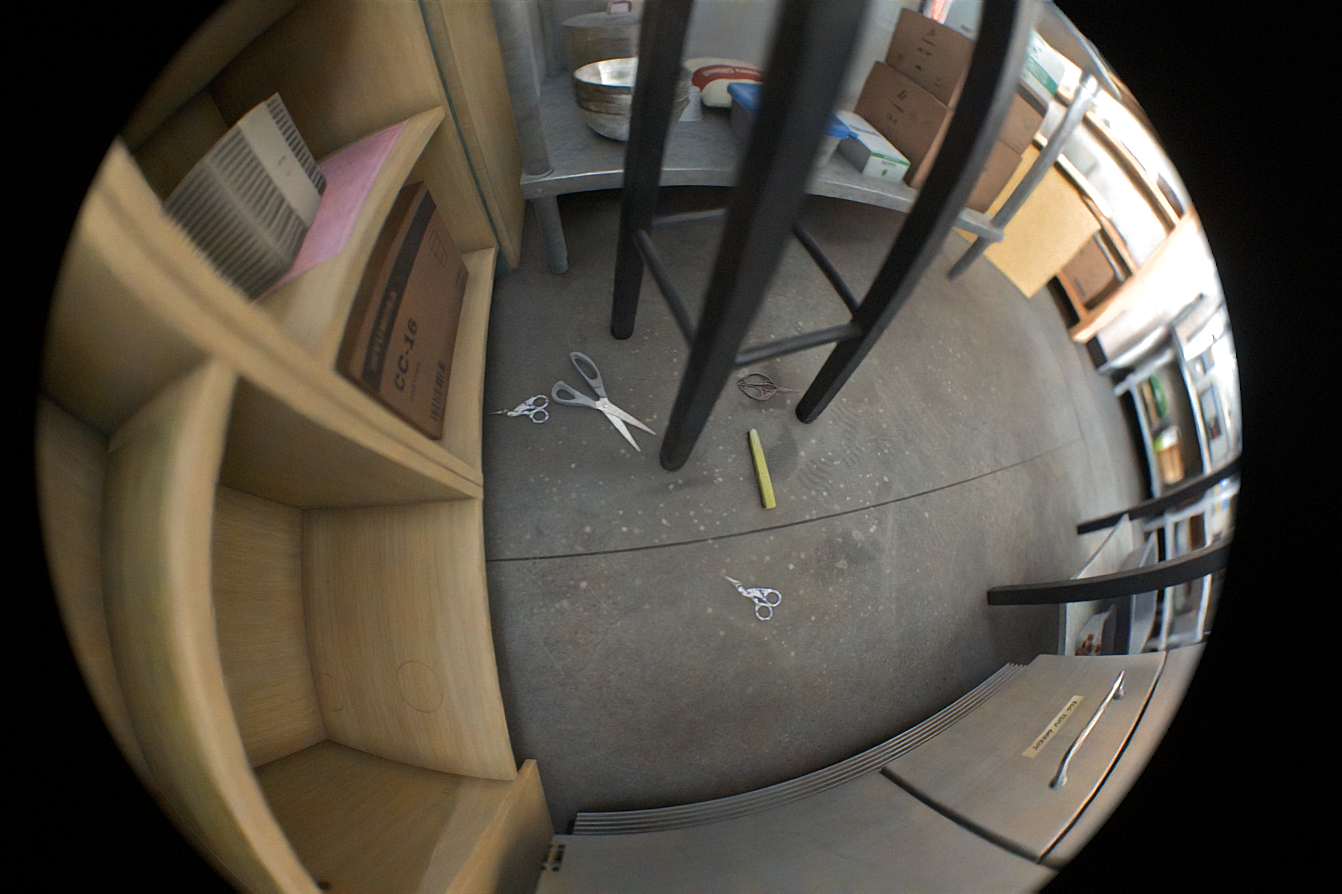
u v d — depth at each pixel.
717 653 0.506
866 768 0.298
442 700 0.380
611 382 0.646
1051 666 0.236
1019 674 0.282
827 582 0.537
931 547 0.549
